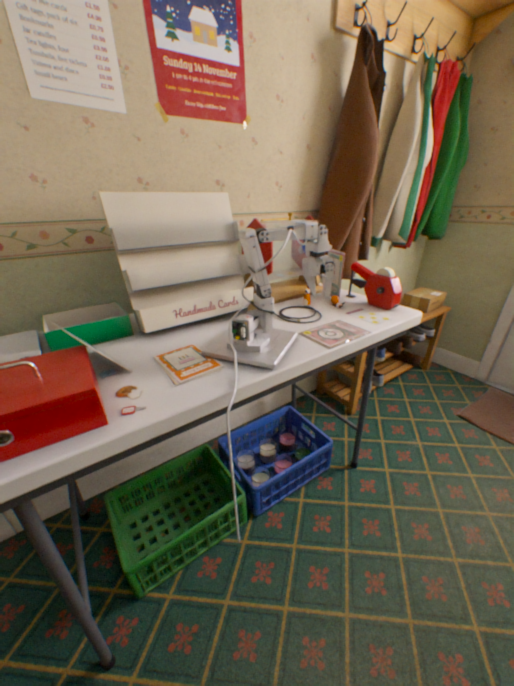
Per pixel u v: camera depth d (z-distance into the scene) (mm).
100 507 1120
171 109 824
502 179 1504
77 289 862
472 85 1493
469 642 767
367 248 1310
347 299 1041
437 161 1501
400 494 1154
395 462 1294
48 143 708
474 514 1077
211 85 858
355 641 772
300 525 1049
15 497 394
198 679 714
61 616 826
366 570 919
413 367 2021
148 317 737
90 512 1103
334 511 1094
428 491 1164
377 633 785
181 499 1133
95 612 833
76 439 440
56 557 516
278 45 923
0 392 423
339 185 1146
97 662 742
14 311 795
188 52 796
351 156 1098
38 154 705
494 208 1564
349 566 930
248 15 845
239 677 716
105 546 993
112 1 678
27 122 674
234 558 955
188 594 869
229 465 1160
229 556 960
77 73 690
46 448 425
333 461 1303
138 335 782
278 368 619
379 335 799
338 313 914
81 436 446
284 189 1137
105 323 728
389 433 1455
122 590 880
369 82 1033
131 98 765
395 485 1190
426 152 1328
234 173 999
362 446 1380
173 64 788
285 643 770
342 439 1422
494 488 1172
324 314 908
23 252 759
